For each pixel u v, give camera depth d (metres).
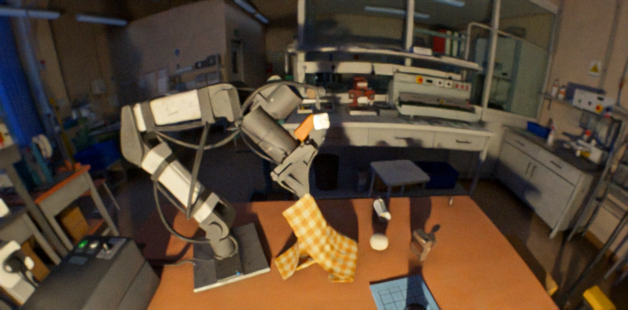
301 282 0.518
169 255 0.545
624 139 1.169
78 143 2.287
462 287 0.498
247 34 4.917
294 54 1.742
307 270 0.551
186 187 0.428
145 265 0.409
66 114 2.351
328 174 1.952
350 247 0.592
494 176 2.721
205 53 3.776
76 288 0.240
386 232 0.680
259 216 0.729
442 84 1.881
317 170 1.950
